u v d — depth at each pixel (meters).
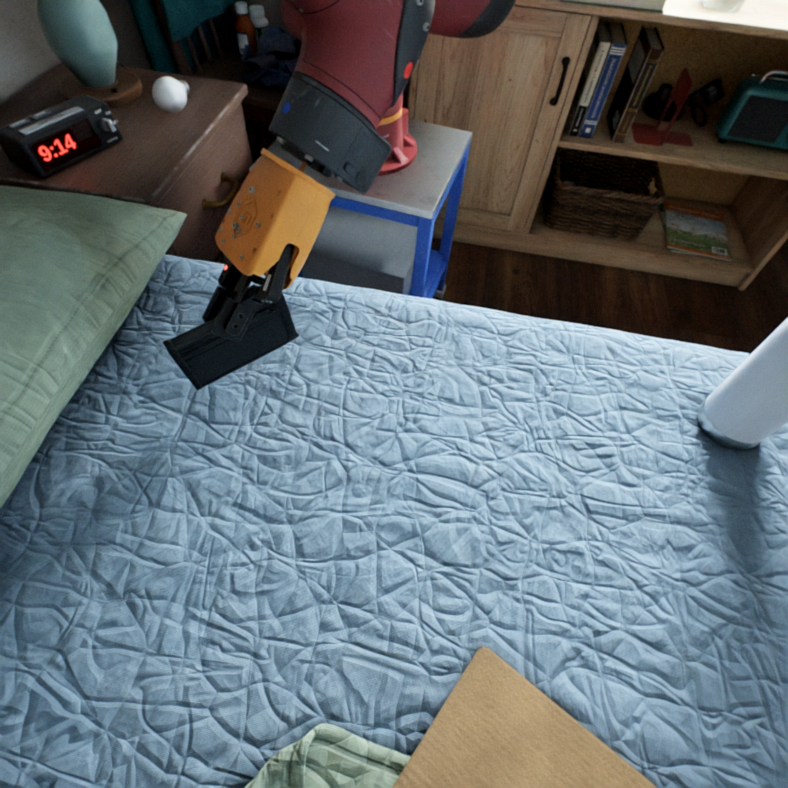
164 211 0.650
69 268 0.524
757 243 1.615
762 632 0.458
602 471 0.549
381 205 0.946
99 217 0.586
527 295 1.605
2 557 0.464
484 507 0.516
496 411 0.590
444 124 1.427
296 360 0.619
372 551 0.483
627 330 1.535
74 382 0.523
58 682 0.407
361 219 1.271
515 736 0.395
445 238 1.317
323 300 0.679
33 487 0.506
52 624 0.432
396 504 0.511
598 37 1.253
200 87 1.012
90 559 0.466
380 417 0.573
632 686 0.428
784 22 1.130
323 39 0.390
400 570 0.474
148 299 0.664
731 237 1.703
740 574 0.488
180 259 0.724
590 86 1.309
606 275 1.684
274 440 0.550
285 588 0.459
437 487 0.525
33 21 0.992
